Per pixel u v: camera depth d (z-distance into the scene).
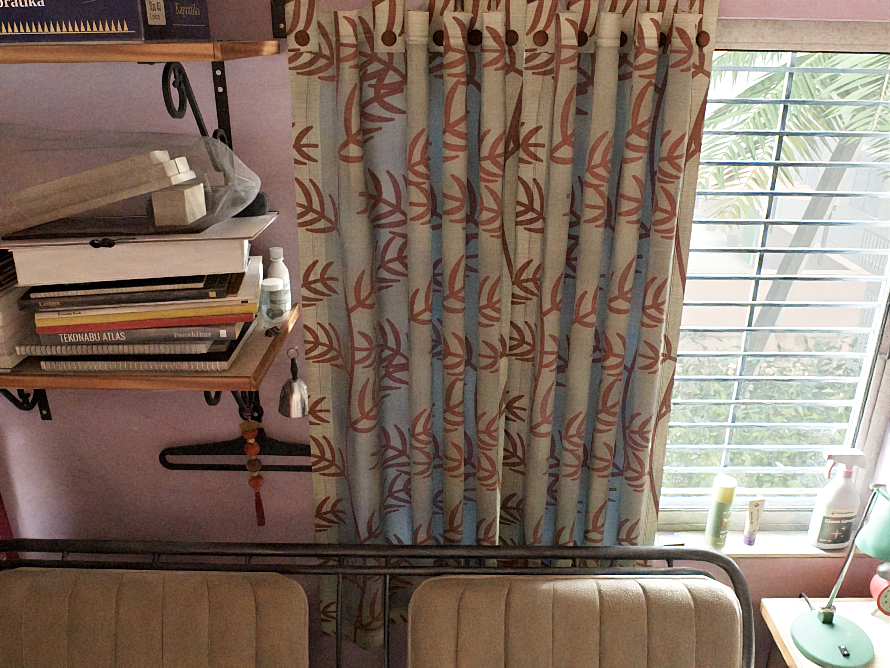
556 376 1.418
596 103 1.131
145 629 1.305
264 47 1.147
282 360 1.476
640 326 1.301
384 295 1.354
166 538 1.650
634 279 1.336
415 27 1.095
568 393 1.353
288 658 1.298
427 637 1.295
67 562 1.373
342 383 1.392
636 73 1.116
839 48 1.320
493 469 1.409
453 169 1.175
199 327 1.136
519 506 1.533
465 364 1.408
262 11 1.226
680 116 1.134
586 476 1.520
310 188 1.258
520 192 1.268
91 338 1.125
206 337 1.140
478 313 1.287
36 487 1.602
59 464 1.578
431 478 1.447
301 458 1.564
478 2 1.131
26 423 1.539
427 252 1.244
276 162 1.323
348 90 1.139
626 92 1.192
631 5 1.130
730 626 1.295
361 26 1.148
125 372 1.133
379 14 1.141
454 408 1.362
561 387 1.427
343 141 1.172
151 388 1.123
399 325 1.382
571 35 1.093
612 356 1.316
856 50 1.321
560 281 1.253
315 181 1.254
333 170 1.240
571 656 1.298
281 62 1.257
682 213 1.275
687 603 1.299
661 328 1.281
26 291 1.171
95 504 1.617
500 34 1.092
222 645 1.299
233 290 1.155
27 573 1.337
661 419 1.448
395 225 1.301
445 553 1.378
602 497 1.448
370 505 1.465
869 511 1.339
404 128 1.223
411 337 1.309
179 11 1.051
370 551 1.379
